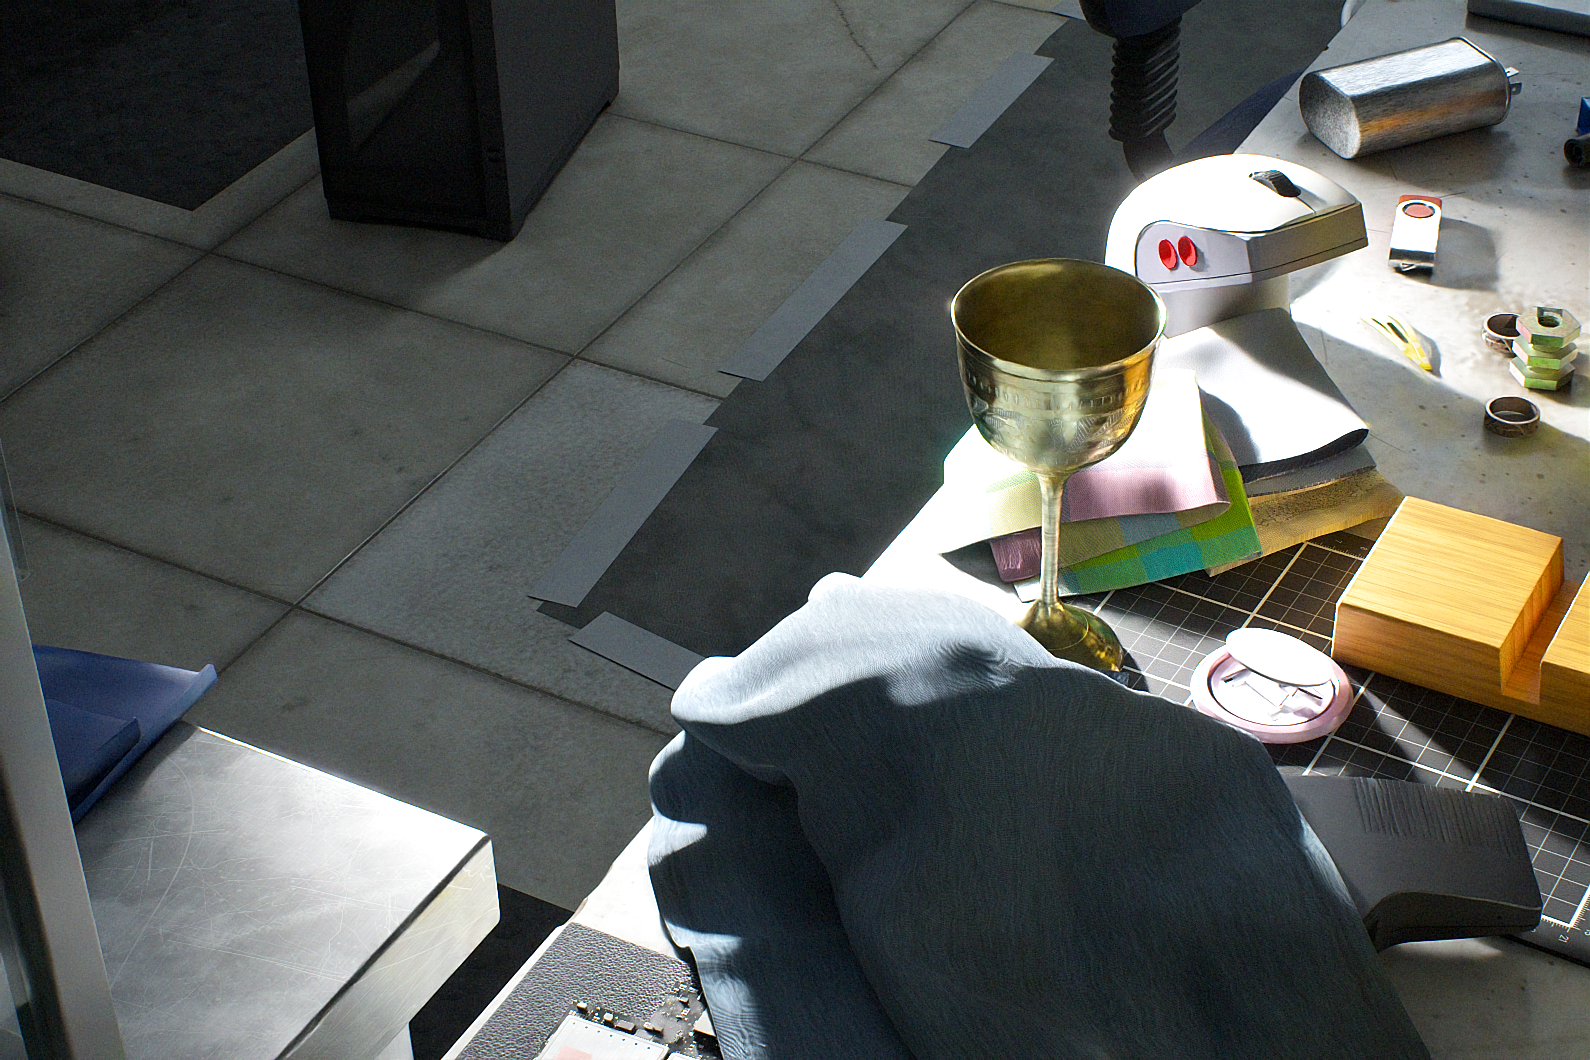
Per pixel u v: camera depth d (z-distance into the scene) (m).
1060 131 3.114
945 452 2.610
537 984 0.867
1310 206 1.083
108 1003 0.807
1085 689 0.859
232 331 2.812
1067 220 2.954
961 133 3.115
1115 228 1.155
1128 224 1.144
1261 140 1.315
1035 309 0.954
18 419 2.691
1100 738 0.865
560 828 2.202
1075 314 0.954
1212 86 3.194
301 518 2.549
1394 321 1.183
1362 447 1.062
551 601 2.438
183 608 2.443
